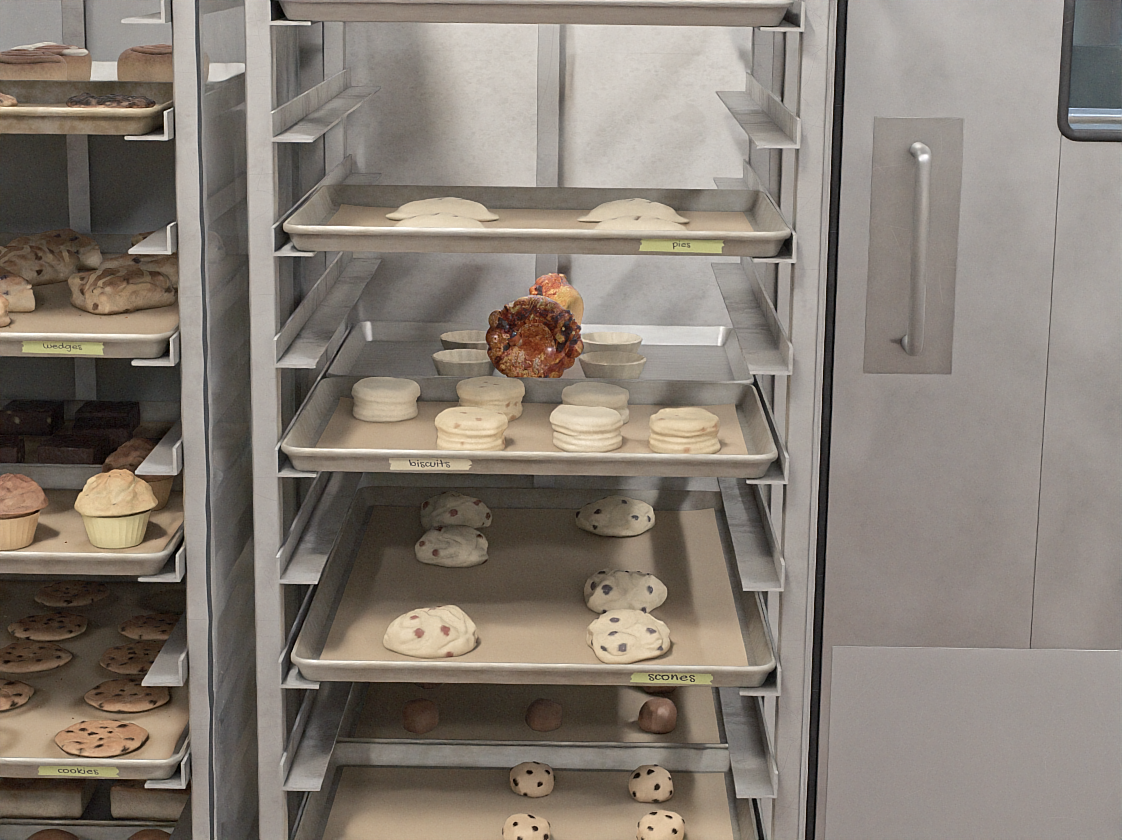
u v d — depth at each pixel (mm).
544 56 2585
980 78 2680
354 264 2581
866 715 2856
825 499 2801
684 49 2613
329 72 2536
